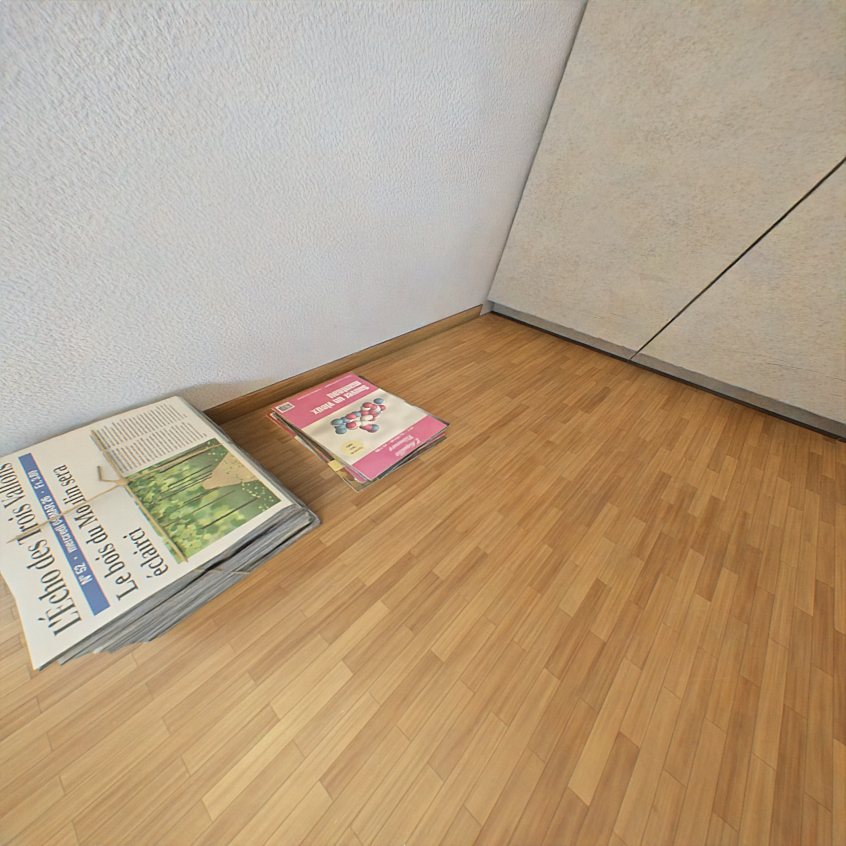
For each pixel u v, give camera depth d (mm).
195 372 483
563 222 679
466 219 646
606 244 656
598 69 500
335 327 618
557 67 524
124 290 351
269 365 574
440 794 279
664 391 771
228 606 375
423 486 520
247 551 346
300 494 494
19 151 243
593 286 729
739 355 639
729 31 407
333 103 355
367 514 476
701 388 782
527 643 367
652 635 381
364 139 404
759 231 508
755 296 564
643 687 344
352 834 260
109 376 405
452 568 425
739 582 436
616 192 589
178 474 358
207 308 426
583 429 649
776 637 388
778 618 405
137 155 285
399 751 297
